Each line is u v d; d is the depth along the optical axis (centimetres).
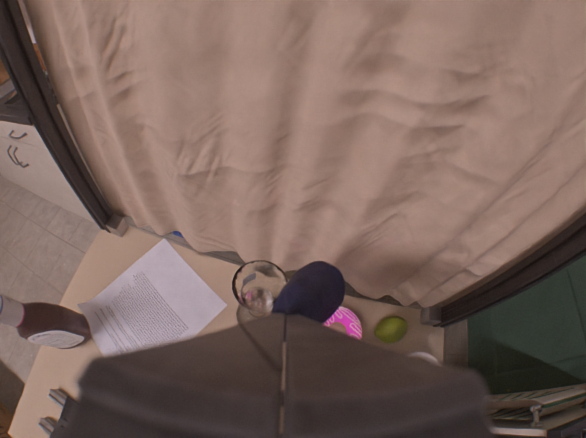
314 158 26.9
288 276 132.3
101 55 18.8
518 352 77.8
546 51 10.2
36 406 22.1
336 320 44.7
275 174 31.0
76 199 94.4
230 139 28.3
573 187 17.6
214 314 44.2
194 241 48.0
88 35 16.3
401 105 19.3
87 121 30.0
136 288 43.5
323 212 35.9
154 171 37.4
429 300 48.8
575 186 17.3
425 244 33.5
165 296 44.1
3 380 55.0
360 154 26.3
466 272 38.0
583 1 5.6
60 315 26.4
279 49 17.5
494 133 18.3
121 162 35.8
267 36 16.7
